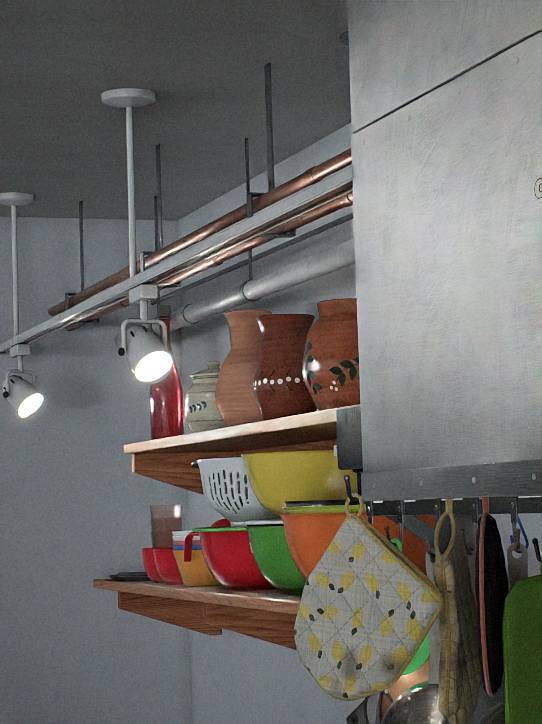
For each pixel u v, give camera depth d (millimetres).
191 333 4673
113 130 3632
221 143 3796
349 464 2020
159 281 3169
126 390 4700
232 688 4360
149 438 4710
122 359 4704
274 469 3303
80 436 4649
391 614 1977
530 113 1578
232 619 3657
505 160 1623
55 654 4578
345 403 3162
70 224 4689
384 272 1886
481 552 1934
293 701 3956
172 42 2965
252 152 3902
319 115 3554
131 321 3212
